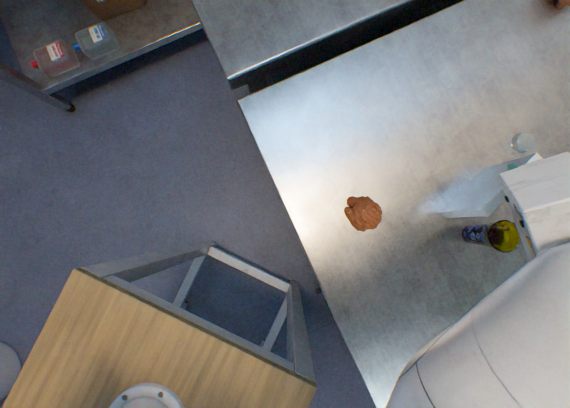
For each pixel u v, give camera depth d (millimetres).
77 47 1130
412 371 177
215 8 451
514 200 235
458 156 464
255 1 452
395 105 469
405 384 176
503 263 453
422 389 163
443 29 477
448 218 457
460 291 450
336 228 456
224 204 1346
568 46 475
